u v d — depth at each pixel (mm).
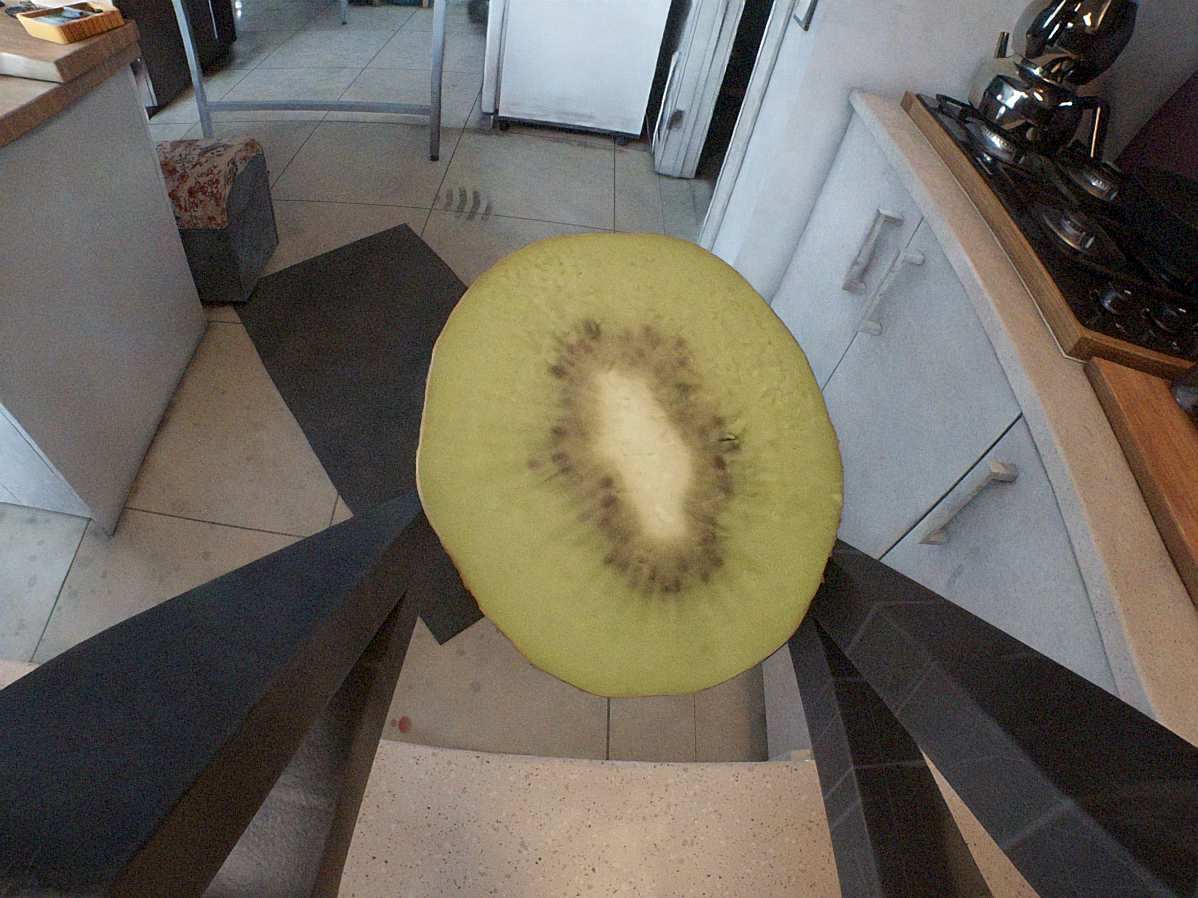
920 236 790
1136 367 584
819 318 1114
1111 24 622
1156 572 429
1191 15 790
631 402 79
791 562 80
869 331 893
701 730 1184
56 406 959
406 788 278
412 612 87
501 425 76
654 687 74
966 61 876
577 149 2362
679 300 82
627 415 78
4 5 869
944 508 645
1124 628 393
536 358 77
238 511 1292
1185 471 483
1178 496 459
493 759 294
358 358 1584
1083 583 464
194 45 1743
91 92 892
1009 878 279
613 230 2067
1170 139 869
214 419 1415
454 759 291
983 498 630
